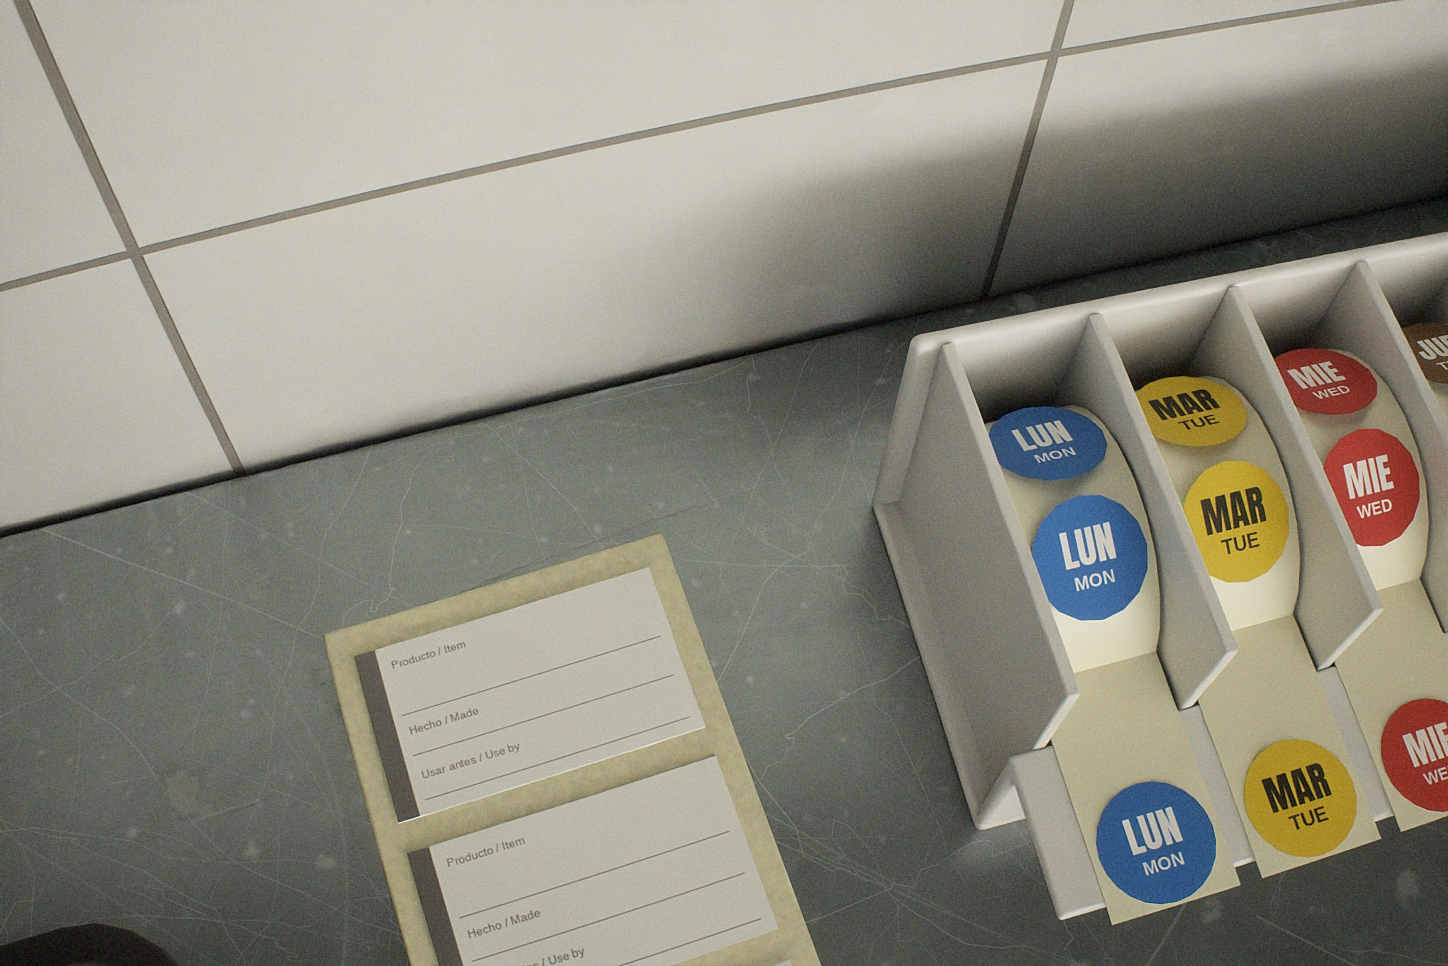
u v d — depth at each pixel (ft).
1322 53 1.201
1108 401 1.064
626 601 1.180
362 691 1.142
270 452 1.269
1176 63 1.162
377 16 0.898
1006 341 1.071
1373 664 1.057
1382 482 1.052
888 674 1.203
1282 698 1.044
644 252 1.184
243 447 1.251
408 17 0.906
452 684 1.145
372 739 1.125
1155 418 1.070
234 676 1.185
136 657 1.188
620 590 1.184
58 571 1.219
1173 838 0.996
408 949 1.056
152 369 1.124
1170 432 1.057
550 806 1.107
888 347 1.340
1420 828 1.152
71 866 1.109
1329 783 1.015
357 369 1.205
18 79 0.847
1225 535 1.033
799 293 1.296
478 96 0.984
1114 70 1.149
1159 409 1.078
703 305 1.270
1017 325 1.062
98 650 1.190
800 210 1.195
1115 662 1.053
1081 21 1.088
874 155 1.160
